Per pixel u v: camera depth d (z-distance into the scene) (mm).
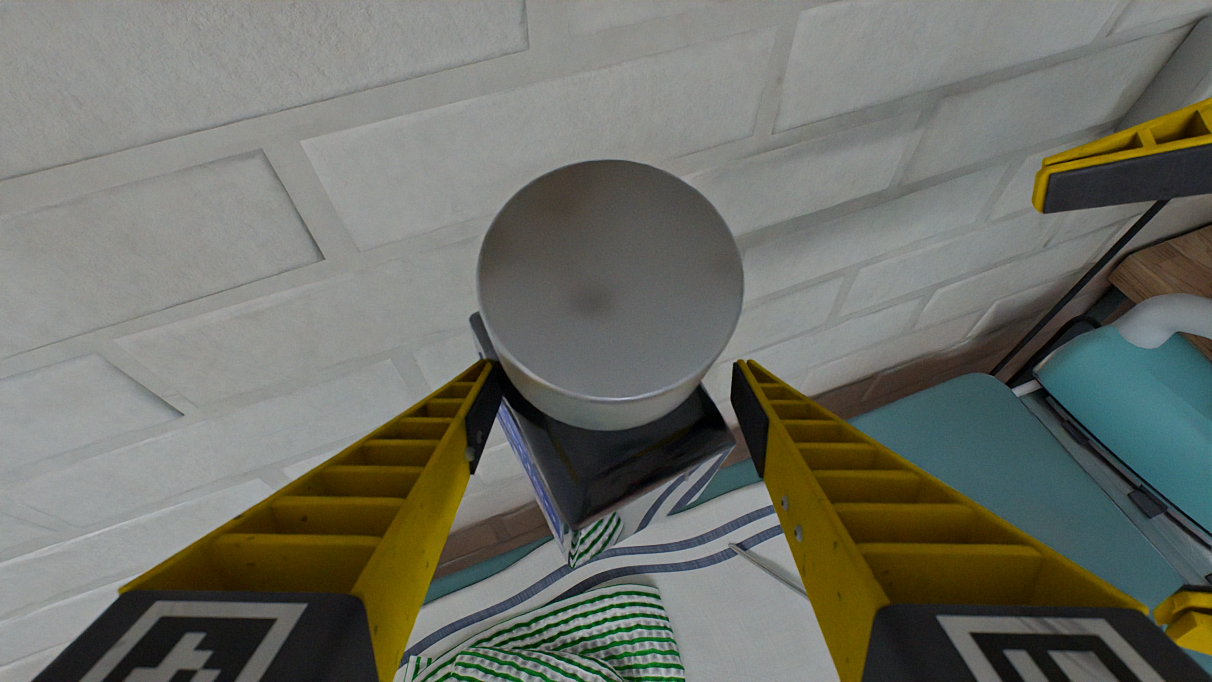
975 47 319
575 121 266
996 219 485
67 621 445
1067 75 366
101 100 194
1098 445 544
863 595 71
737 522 518
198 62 195
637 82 262
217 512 407
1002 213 474
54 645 474
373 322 317
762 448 117
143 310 261
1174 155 110
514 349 83
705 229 90
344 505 89
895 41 295
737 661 458
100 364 275
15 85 183
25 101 187
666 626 463
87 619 453
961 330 655
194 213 234
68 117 194
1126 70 383
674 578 495
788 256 415
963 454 545
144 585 73
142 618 67
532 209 91
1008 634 63
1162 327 499
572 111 261
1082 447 554
